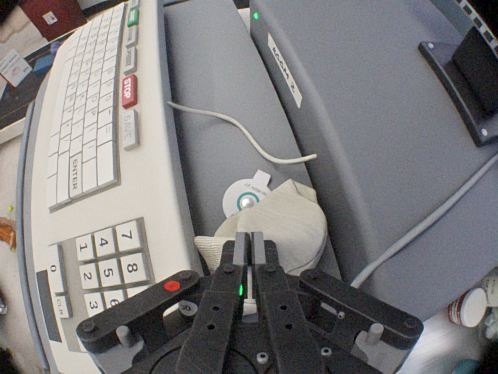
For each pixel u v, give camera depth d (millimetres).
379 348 69
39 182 222
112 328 72
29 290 206
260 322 82
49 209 206
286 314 77
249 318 201
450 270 147
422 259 152
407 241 151
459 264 148
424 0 254
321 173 216
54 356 173
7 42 1866
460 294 142
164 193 183
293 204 193
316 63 203
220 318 76
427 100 192
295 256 165
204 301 84
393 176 171
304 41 212
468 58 166
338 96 192
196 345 62
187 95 268
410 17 234
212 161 244
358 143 180
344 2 236
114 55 236
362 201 167
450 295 141
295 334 68
